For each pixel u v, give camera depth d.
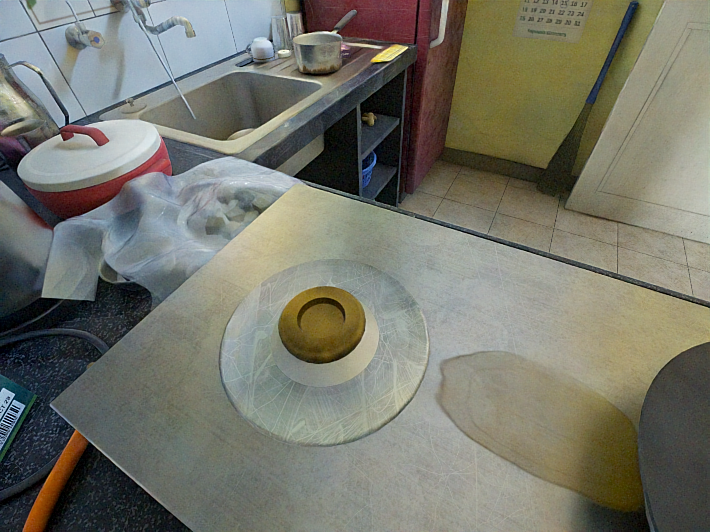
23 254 0.383
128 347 0.305
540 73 1.654
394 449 0.241
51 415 0.344
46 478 0.304
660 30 1.208
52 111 0.817
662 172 1.508
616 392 0.263
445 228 0.404
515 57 1.661
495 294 0.334
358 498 0.221
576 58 1.546
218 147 0.727
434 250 0.379
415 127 1.526
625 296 0.327
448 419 0.254
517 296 0.332
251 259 0.378
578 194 1.748
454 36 1.533
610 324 0.306
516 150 1.959
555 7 1.458
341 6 1.331
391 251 0.380
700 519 0.170
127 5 0.854
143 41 0.947
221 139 1.133
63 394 0.276
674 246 1.621
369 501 0.220
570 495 0.218
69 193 0.510
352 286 0.347
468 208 1.870
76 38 0.795
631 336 0.297
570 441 0.240
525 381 0.273
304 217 0.427
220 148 0.723
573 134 1.700
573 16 1.448
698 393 0.215
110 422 0.259
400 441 0.245
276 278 0.357
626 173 1.579
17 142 0.587
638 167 1.540
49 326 0.418
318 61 1.016
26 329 0.400
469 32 1.684
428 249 0.381
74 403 0.270
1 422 0.317
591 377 0.273
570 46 1.528
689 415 0.206
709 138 1.349
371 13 1.296
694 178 1.465
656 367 0.276
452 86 1.786
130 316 0.430
